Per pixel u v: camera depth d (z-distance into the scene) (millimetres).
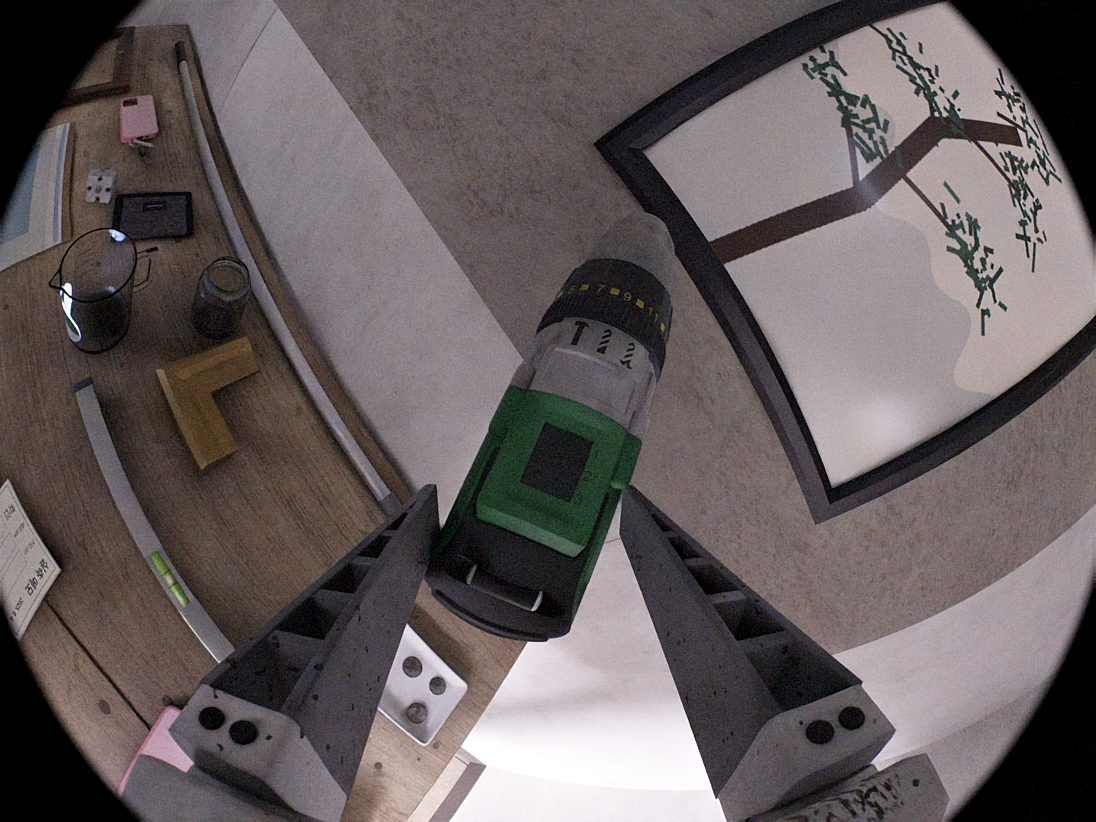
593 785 790
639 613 448
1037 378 150
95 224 245
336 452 453
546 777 882
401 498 496
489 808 835
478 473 138
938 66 109
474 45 261
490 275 348
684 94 212
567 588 122
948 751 270
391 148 333
